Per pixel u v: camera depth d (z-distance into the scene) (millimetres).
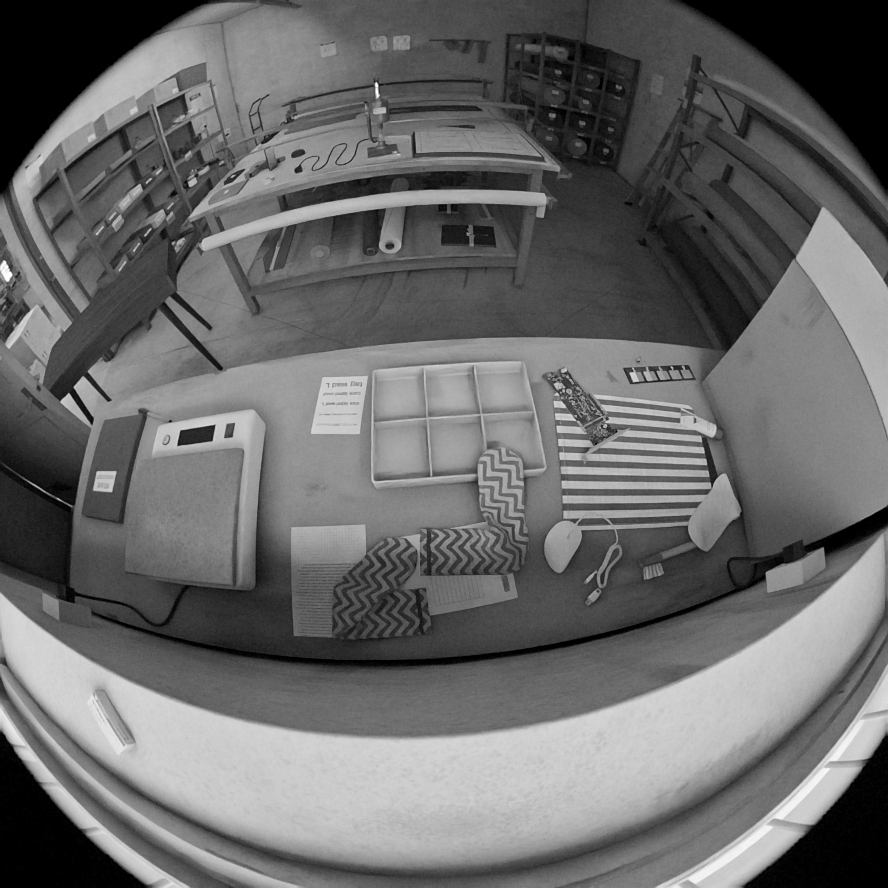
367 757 173
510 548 535
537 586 540
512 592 536
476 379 646
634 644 384
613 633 538
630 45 1155
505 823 149
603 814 145
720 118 1009
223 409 662
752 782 108
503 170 1244
